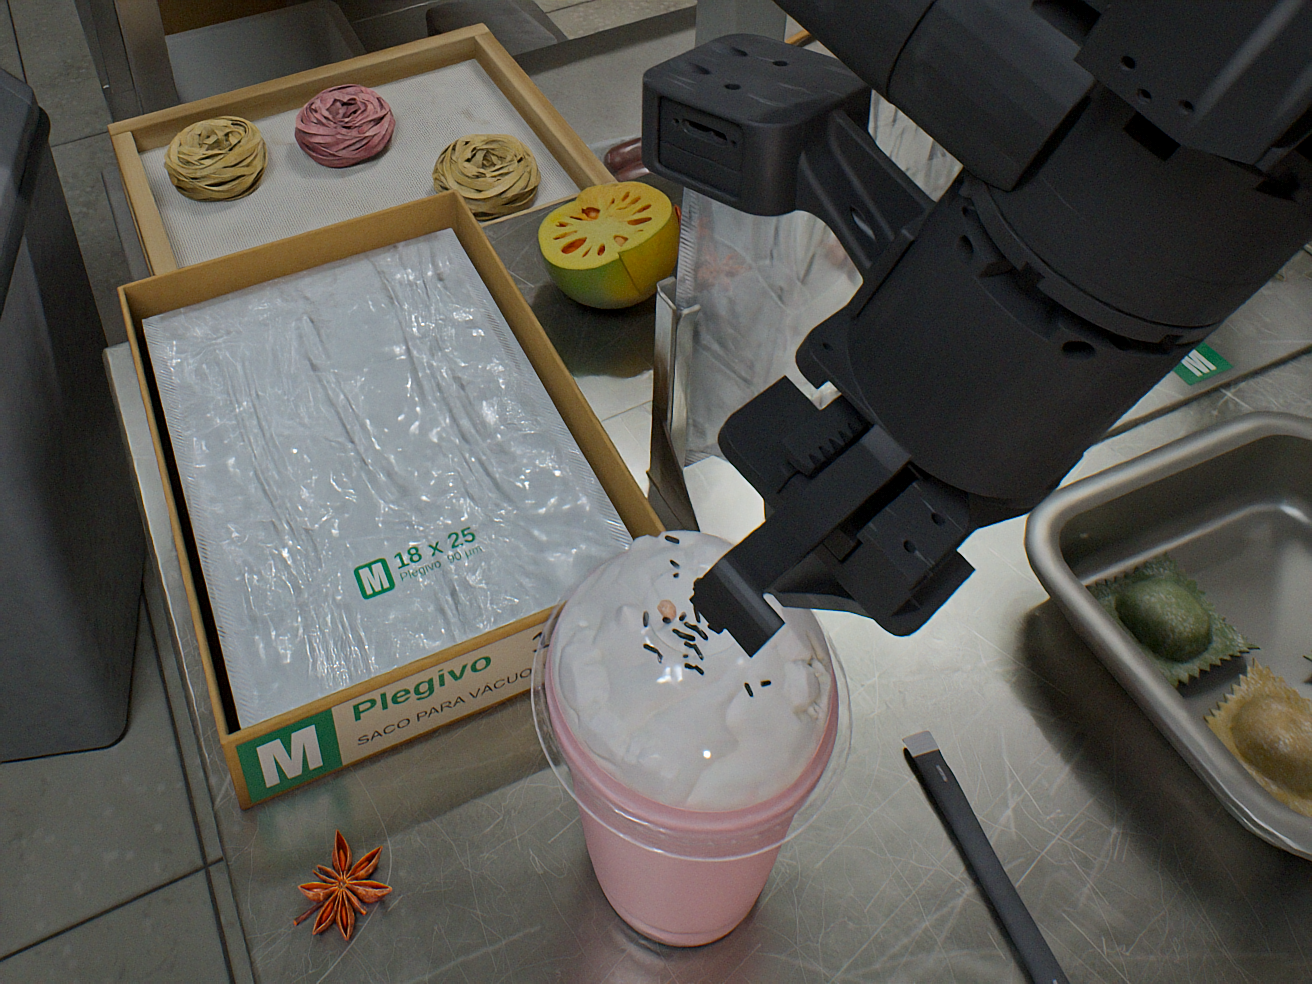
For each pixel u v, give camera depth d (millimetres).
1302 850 436
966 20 245
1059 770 499
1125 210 232
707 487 612
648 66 1378
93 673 1321
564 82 1361
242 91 1221
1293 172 220
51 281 1293
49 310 1274
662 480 602
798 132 301
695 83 321
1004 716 518
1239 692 515
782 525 270
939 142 266
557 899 470
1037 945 444
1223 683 524
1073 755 504
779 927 459
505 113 1218
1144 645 533
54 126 2374
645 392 668
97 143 2323
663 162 330
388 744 515
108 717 1365
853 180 308
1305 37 185
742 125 302
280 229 1094
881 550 279
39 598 1233
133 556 1522
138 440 658
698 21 866
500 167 1087
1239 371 655
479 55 1283
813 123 304
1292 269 713
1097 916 457
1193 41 199
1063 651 540
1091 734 510
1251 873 466
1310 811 476
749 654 257
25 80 2512
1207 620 533
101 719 1359
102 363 1470
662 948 456
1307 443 576
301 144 1163
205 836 1316
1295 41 186
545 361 641
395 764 514
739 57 336
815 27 278
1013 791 494
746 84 320
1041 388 260
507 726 525
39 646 1274
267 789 500
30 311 1209
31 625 1254
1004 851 476
